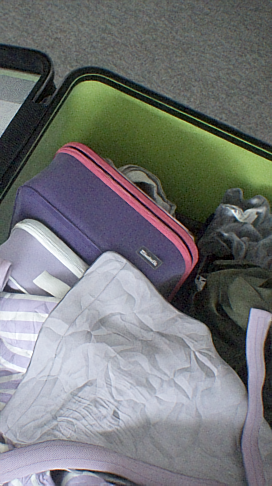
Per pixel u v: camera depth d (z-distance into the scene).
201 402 0.816
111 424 0.788
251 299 0.897
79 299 0.851
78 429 0.783
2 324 0.873
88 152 0.928
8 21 1.434
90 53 1.418
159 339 0.836
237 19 1.490
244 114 1.388
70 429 0.783
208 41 1.458
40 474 0.767
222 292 0.920
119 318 0.845
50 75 1.059
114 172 0.920
